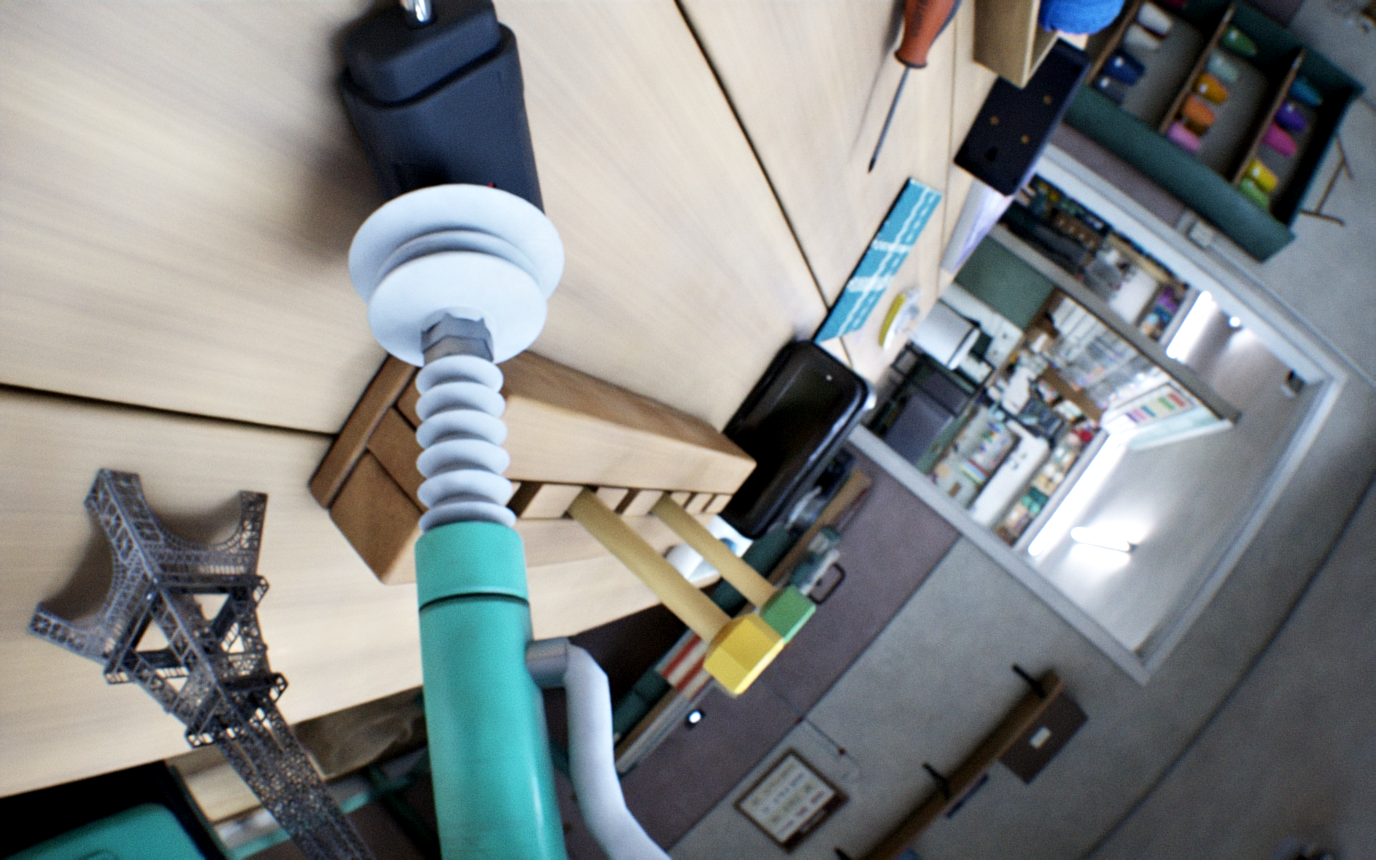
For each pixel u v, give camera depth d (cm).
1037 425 771.2
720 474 41.4
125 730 20.0
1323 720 157.9
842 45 28.8
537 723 9.7
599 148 21.7
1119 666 239.2
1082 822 234.3
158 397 14.6
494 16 12.7
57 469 13.1
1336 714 153.5
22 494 12.5
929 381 694.1
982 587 262.9
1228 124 239.5
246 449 18.0
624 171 23.6
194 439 16.2
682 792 292.6
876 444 282.8
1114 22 260.6
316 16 11.9
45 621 14.8
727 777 287.0
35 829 38.9
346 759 207.8
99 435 13.6
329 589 25.7
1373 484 205.4
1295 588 215.9
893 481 280.1
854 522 283.5
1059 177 274.2
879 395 711.4
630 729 245.3
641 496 32.5
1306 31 216.7
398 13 12.4
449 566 10.3
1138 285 743.7
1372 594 170.5
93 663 17.2
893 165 44.6
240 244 14.1
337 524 20.3
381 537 19.6
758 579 33.2
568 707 10.0
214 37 10.6
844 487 227.7
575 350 29.0
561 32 17.2
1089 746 238.6
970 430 797.7
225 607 17.5
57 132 9.3
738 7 21.8
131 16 9.1
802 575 222.7
